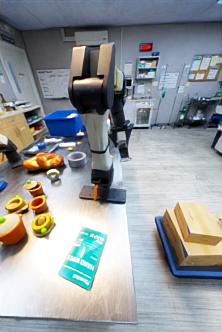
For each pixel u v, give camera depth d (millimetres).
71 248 335
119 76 392
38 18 2613
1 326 773
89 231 372
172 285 911
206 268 868
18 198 455
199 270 860
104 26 3015
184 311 806
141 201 1572
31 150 883
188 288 896
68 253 327
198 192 1678
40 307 253
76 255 312
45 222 373
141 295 872
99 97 248
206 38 3079
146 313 803
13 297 266
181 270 864
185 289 892
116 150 853
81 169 669
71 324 773
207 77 3532
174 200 1573
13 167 686
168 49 3221
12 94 2863
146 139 3333
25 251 340
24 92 3353
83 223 406
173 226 941
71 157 726
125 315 242
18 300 262
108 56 235
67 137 1093
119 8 2327
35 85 3687
